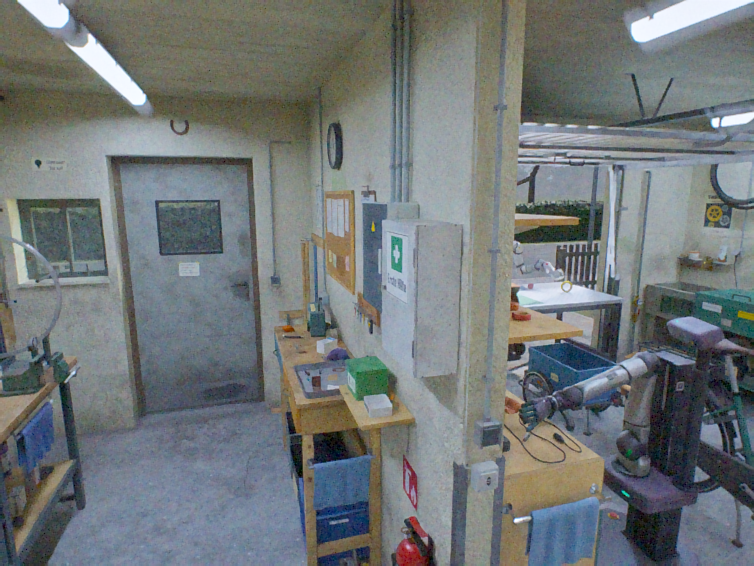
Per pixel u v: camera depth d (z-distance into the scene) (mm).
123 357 3447
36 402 2013
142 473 2961
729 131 4314
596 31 1949
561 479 1479
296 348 2618
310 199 3634
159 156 3367
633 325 4762
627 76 2699
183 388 3800
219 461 3093
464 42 1157
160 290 3615
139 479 2898
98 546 2343
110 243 3284
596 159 3656
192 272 3659
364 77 2027
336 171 2691
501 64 1120
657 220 4672
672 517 1901
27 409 1927
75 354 3349
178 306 3675
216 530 2455
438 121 1328
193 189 3552
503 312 1273
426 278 1214
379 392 1800
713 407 2496
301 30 1926
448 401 1370
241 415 3740
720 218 4440
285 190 3566
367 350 2241
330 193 2796
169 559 2259
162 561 2247
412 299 1225
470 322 1244
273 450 3225
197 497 2724
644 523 1963
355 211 2316
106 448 3255
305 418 1966
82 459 3120
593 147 2999
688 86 2952
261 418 3688
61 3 1546
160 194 3492
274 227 3593
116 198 3387
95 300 3320
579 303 4143
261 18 1795
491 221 1211
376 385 1791
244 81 2792
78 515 2572
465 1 1139
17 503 2091
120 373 3461
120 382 3472
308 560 2095
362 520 2211
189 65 2439
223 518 2546
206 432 3473
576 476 1496
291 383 2145
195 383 3822
